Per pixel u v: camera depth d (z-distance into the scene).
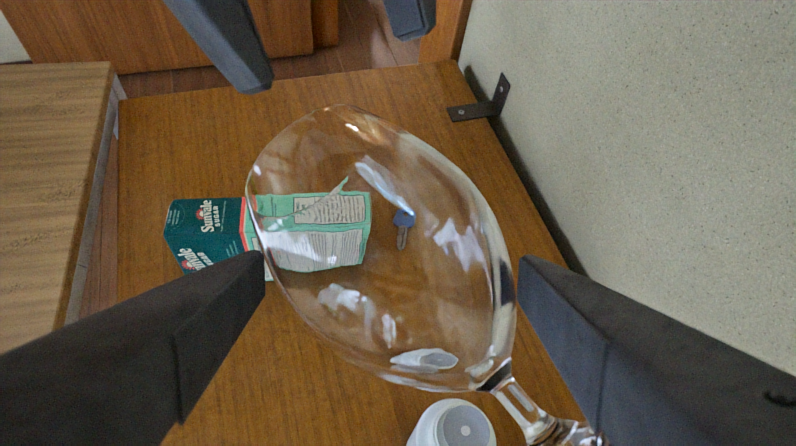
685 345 0.102
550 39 0.515
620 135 0.442
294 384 0.433
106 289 1.431
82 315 1.382
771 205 0.322
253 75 0.132
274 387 0.431
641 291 0.454
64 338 0.100
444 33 0.734
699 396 0.083
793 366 0.329
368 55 2.121
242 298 0.152
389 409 0.428
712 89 0.347
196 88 1.922
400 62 2.112
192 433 0.405
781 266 0.323
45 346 0.097
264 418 0.416
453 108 0.645
